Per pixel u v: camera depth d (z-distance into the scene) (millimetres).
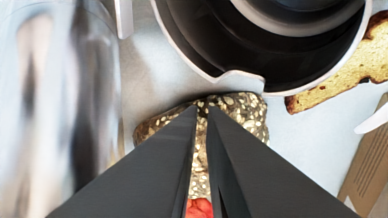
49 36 226
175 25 224
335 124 406
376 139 401
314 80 196
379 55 341
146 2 289
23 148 178
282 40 253
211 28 242
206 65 224
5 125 188
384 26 321
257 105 352
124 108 353
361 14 211
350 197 464
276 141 411
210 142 95
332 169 458
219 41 240
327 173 461
